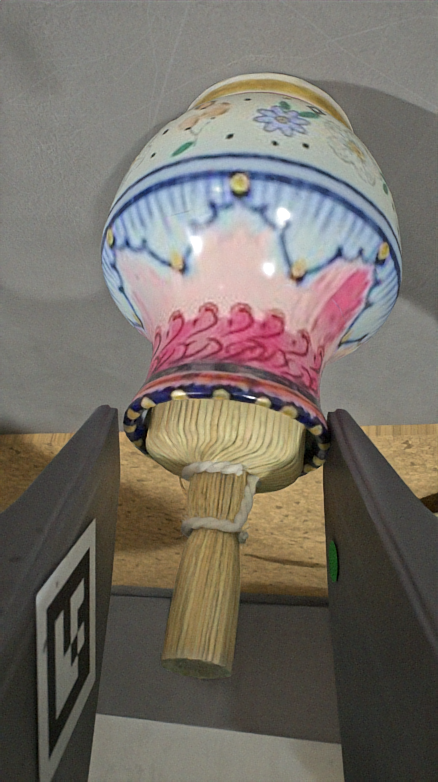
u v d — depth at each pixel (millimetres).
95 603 88
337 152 100
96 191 150
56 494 77
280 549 362
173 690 492
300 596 472
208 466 94
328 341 106
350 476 84
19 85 127
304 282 99
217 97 119
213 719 472
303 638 480
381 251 102
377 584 72
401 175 135
